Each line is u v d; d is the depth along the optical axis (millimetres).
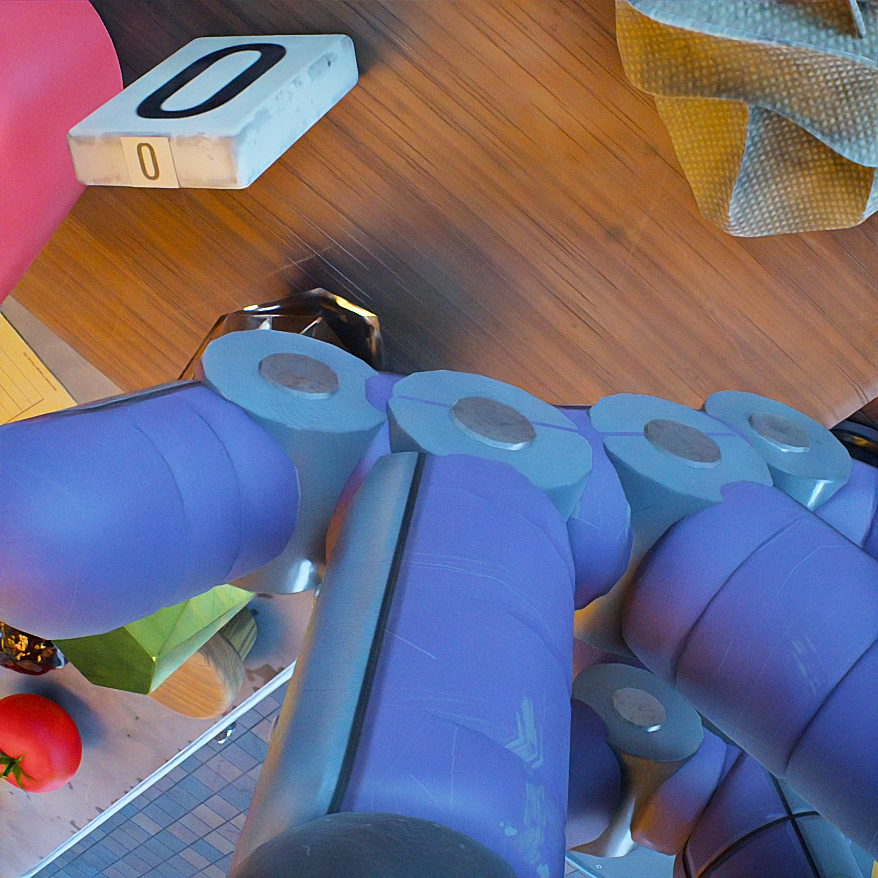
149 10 322
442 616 97
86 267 385
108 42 327
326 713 87
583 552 128
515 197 319
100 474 104
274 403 120
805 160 284
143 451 108
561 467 123
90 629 107
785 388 323
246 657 610
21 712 672
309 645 99
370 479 116
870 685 113
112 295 388
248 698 632
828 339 310
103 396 537
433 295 346
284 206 345
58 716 681
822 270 300
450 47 300
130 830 2354
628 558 131
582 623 136
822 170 283
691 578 124
